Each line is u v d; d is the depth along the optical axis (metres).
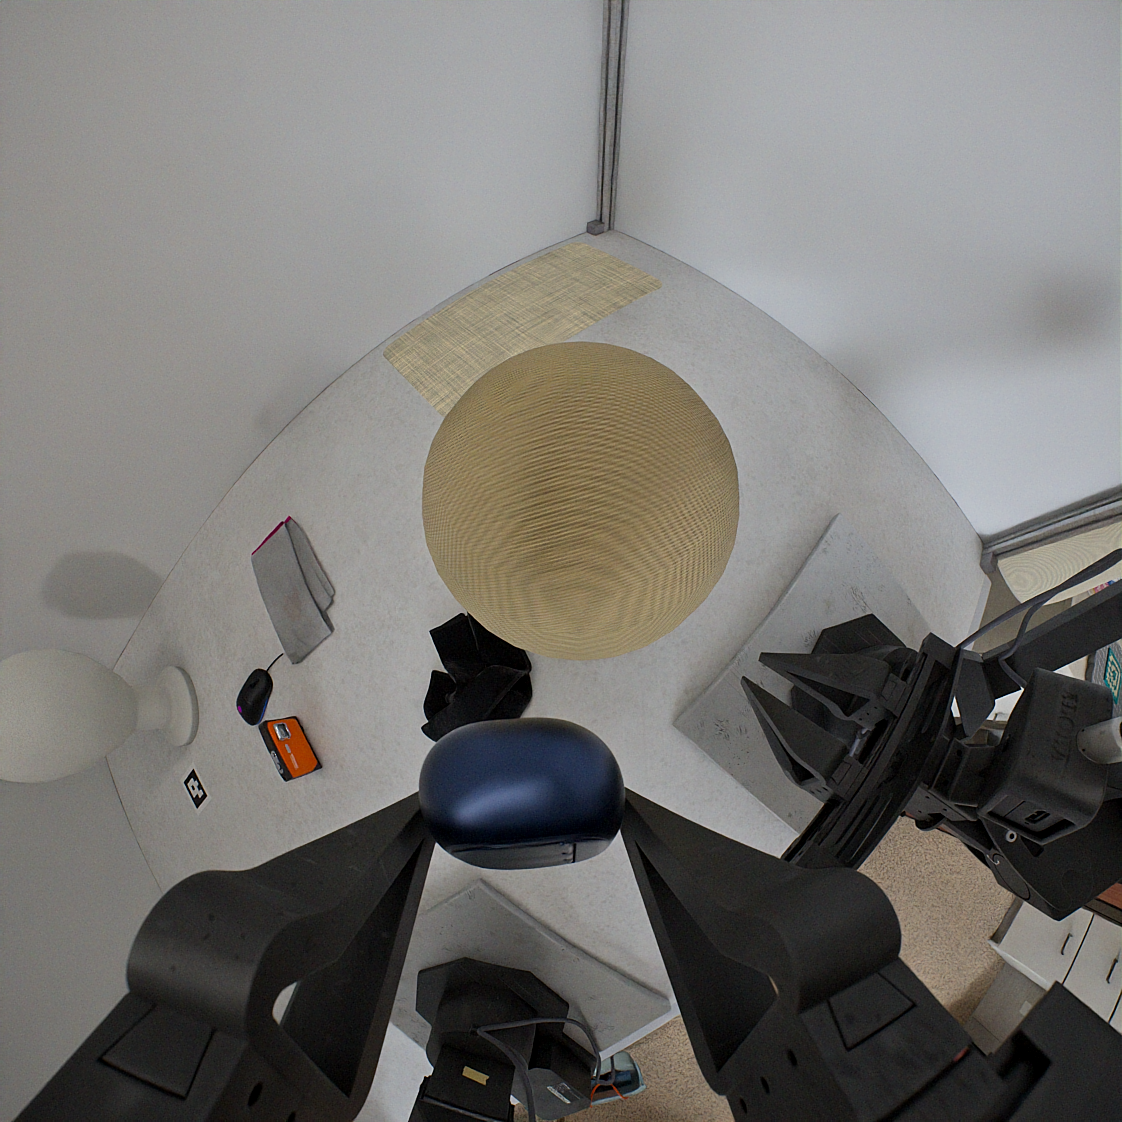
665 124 0.342
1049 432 0.232
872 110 0.160
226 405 0.357
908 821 0.929
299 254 0.294
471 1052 0.149
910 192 0.205
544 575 0.131
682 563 0.138
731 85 0.231
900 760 0.122
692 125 0.320
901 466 0.464
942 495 0.451
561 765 0.061
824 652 0.360
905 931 0.723
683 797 0.341
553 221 0.549
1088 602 0.121
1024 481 0.301
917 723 0.134
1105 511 0.185
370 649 0.386
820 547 0.405
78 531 0.218
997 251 0.172
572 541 0.126
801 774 0.157
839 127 0.201
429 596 0.406
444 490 0.141
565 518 0.124
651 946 0.273
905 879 0.828
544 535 0.126
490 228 0.481
